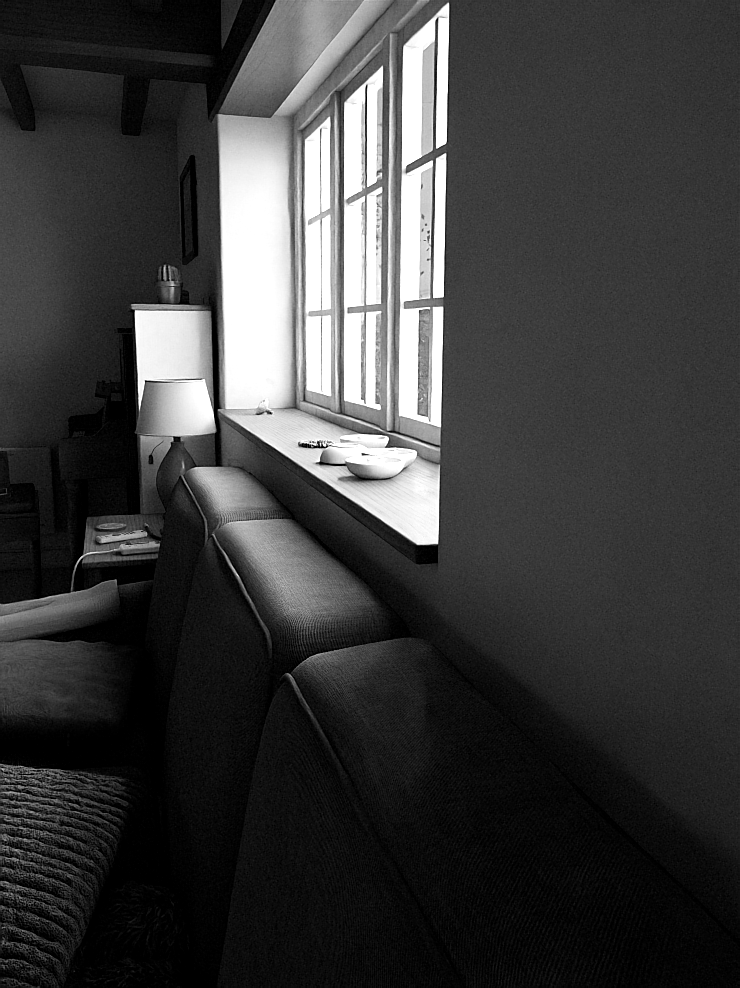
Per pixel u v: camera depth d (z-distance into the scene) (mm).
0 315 4171
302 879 705
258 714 1038
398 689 835
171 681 1739
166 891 1168
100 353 4334
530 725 858
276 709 917
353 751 745
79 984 1034
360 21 2027
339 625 1062
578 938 495
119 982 1025
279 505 1766
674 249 607
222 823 1073
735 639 566
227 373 3003
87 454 3373
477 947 504
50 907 1022
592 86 697
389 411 2092
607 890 537
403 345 2032
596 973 468
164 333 3020
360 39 2151
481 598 958
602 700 727
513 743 723
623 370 674
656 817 660
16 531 3551
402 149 1952
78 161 4153
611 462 696
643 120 634
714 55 559
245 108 2775
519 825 606
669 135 606
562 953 483
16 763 1596
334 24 2011
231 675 1112
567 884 543
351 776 721
